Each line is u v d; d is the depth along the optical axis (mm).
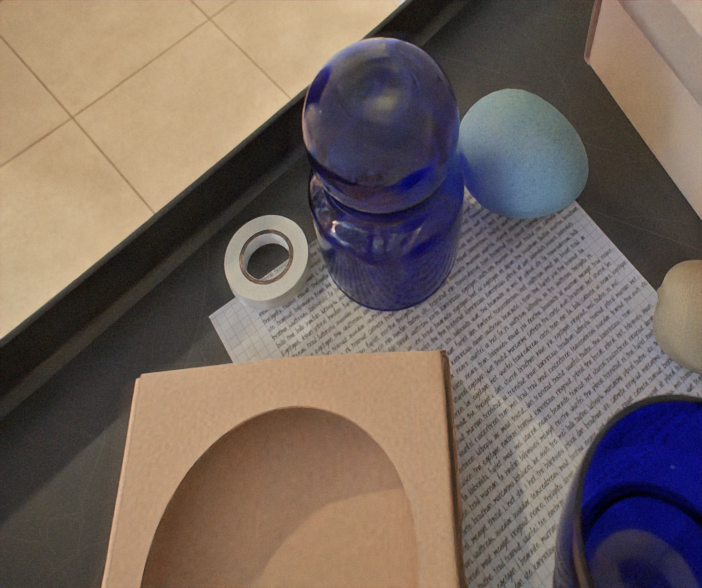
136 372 362
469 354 366
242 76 1628
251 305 376
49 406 354
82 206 1458
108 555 297
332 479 334
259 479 335
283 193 414
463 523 327
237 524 326
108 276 363
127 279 375
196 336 371
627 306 379
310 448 341
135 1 1735
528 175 359
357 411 322
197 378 330
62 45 1664
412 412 322
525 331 372
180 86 1611
